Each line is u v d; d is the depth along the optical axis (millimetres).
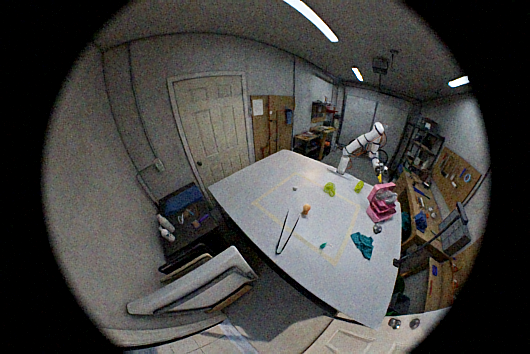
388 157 3004
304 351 373
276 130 2182
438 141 732
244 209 956
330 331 470
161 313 185
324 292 434
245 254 1415
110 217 315
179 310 316
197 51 758
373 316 223
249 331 624
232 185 1206
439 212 514
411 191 908
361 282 419
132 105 617
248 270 639
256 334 597
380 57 729
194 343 383
